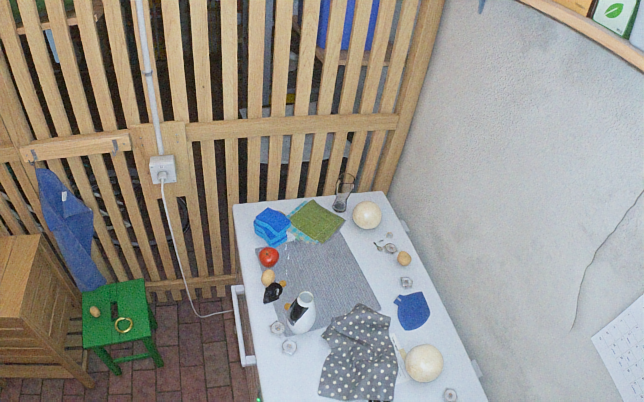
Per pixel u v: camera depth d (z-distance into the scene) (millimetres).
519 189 802
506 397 828
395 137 1327
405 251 1177
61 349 1296
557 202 678
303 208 1287
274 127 1218
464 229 1042
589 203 583
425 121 1196
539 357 716
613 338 502
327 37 1049
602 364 526
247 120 1198
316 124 1235
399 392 830
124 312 1452
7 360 1278
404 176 1395
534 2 454
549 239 707
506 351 849
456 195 1073
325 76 1137
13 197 1259
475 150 963
